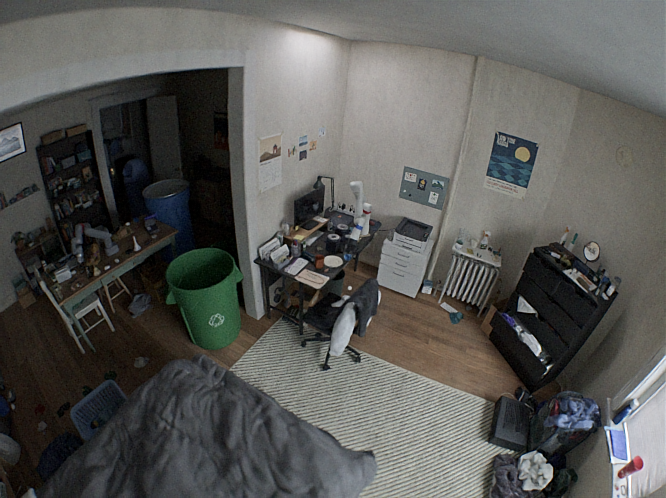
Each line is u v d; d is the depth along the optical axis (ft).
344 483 4.256
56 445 4.547
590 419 5.098
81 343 7.685
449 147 9.377
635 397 4.248
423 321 10.526
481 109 8.234
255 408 5.396
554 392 7.856
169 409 4.768
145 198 10.068
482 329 10.253
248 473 4.116
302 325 9.319
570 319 6.472
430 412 7.502
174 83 13.056
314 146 9.531
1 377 4.963
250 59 5.647
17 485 2.712
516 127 7.947
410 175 10.433
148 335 8.634
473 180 9.512
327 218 11.127
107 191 11.946
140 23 3.164
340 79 9.369
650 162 4.707
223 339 8.541
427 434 6.925
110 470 3.518
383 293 11.655
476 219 10.104
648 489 2.450
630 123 5.003
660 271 4.611
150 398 4.946
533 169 8.284
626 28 1.475
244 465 4.209
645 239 5.216
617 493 3.038
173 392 5.135
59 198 9.515
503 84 7.481
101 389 5.969
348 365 8.735
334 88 9.267
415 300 11.452
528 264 7.786
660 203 4.633
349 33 7.392
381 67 9.019
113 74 3.218
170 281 7.760
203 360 6.570
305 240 9.608
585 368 7.061
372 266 13.083
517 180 8.728
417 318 10.636
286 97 7.361
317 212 10.114
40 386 5.856
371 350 9.293
